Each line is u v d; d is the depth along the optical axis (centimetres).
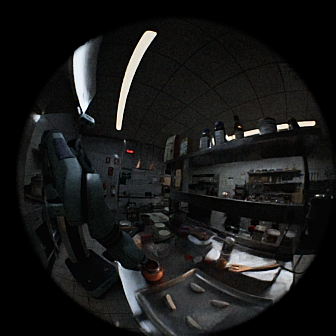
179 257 38.1
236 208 49.8
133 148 332.3
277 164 182.8
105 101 116.1
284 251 16.8
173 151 97.3
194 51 41.3
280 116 87.1
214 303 9.1
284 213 24.3
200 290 16.0
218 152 45.4
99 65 35.7
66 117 89.8
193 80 90.3
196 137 275.9
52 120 46.8
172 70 74.9
